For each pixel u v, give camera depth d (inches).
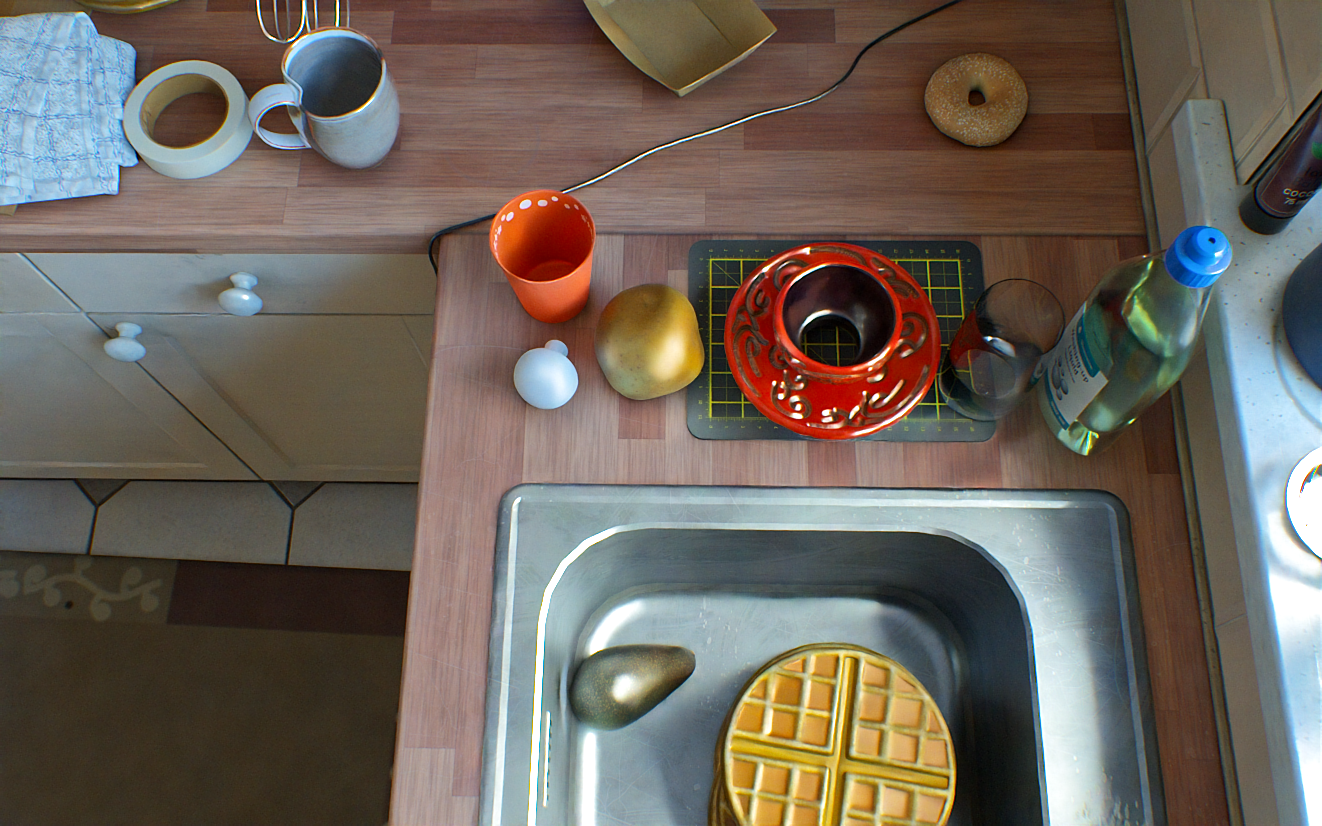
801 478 36.45
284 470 66.80
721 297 38.53
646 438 37.06
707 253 39.10
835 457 36.65
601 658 38.57
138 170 41.02
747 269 38.85
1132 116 40.25
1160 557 35.26
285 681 70.36
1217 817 32.72
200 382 54.77
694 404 37.28
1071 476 36.20
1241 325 31.33
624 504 36.25
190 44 42.78
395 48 42.43
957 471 36.37
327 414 58.93
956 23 42.03
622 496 36.29
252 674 70.57
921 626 40.88
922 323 36.30
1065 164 39.93
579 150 40.73
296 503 74.44
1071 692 33.91
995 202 39.52
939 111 39.88
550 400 36.35
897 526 35.77
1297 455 30.07
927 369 35.68
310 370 53.71
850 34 42.01
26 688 70.71
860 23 42.16
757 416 37.08
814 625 41.10
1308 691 28.07
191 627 71.66
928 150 40.29
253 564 72.88
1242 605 32.46
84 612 72.19
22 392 57.02
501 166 40.61
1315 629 28.57
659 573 40.32
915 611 40.92
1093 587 34.92
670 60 41.85
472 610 35.37
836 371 34.02
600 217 39.80
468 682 34.64
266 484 74.91
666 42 42.12
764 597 41.25
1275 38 31.07
